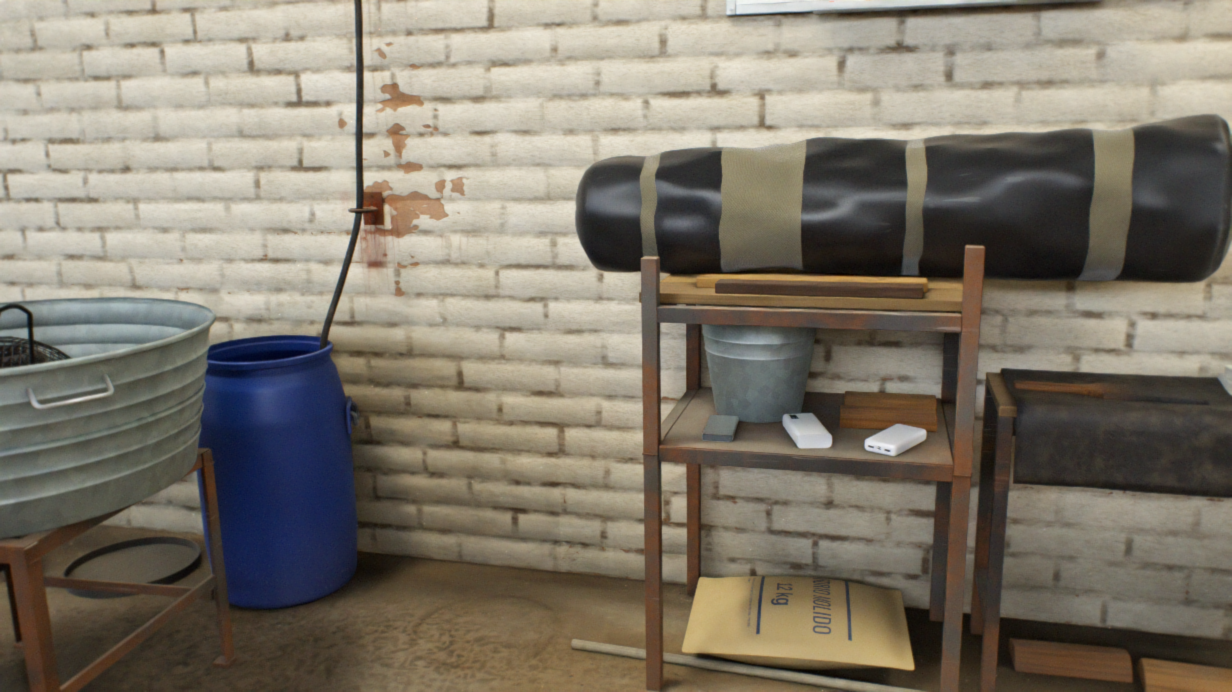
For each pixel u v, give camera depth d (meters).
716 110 2.342
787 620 2.205
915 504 2.417
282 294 2.760
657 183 2.131
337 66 2.572
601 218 2.167
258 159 2.686
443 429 2.712
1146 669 2.109
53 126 2.835
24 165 2.887
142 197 2.812
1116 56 2.102
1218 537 2.259
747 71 2.305
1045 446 1.935
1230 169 1.853
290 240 2.714
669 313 1.948
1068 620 2.385
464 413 2.687
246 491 2.428
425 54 2.499
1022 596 2.398
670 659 2.234
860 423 2.096
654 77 2.364
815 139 2.112
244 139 2.690
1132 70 2.100
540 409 2.625
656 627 2.099
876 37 2.217
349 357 2.747
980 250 1.772
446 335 2.651
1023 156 1.939
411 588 2.635
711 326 2.140
